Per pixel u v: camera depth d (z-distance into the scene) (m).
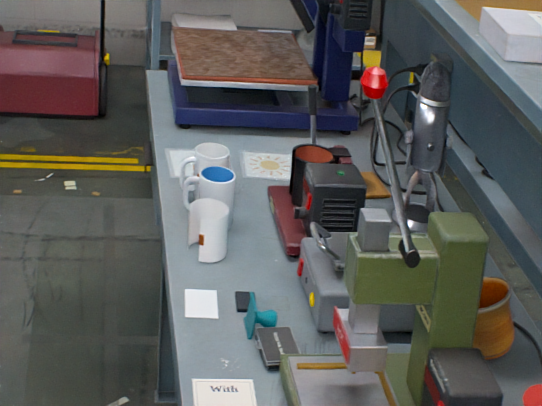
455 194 4.832
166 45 5.427
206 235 1.970
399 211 1.399
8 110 4.993
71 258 3.910
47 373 3.266
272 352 1.715
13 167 4.542
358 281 1.470
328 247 1.865
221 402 1.609
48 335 3.449
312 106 2.189
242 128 2.608
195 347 1.734
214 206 2.039
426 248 1.496
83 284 3.757
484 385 1.442
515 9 1.644
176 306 1.840
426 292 1.497
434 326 1.516
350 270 1.497
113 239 4.076
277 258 2.037
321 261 1.874
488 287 1.825
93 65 5.021
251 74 2.549
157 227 4.207
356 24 2.504
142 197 4.430
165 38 5.529
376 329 1.523
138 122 5.155
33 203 4.266
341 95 2.693
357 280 1.469
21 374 3.246
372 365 1.508
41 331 3.465
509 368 1.788
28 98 4.990
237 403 1.611
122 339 3.478
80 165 4.637
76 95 5.029
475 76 2.251
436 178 2.472
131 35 5.817
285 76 2.565
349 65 2.667
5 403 3.112
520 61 1.486
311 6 2.493
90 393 3.202
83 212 4.247
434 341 1.525
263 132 2.601
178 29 2.802
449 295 1.501
